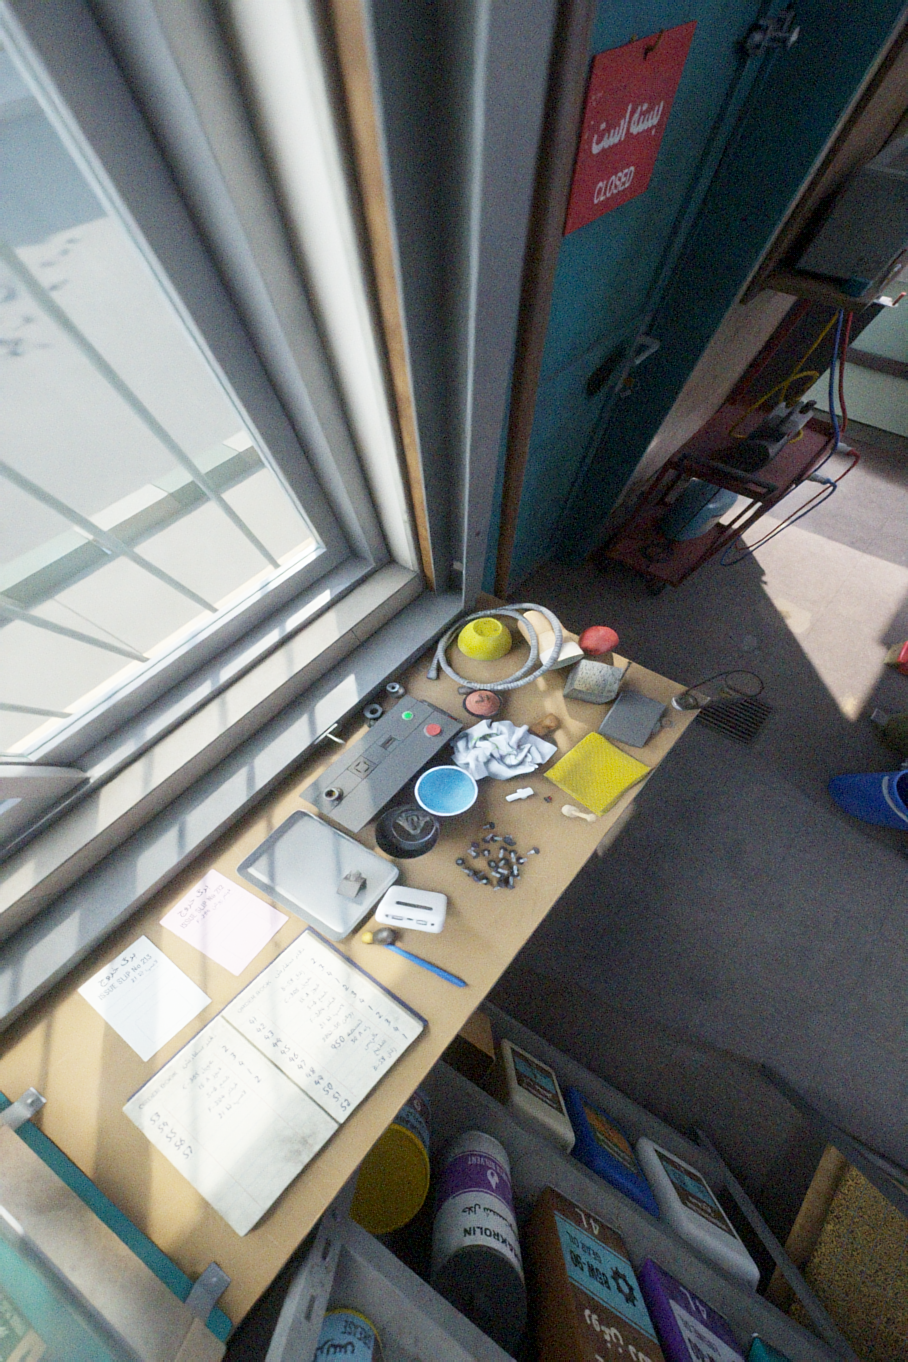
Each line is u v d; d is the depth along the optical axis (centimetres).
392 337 28.1
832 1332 71.4
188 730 50.9
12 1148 40.8
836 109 58.2
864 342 168.1
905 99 69.6
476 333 24.6
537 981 126.0
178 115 19.3
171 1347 34.9
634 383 104.5
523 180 19.7
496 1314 55.2
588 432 114.5
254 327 29.1
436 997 49.4
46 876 44.3
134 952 50.8
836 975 127.4
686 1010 123.5
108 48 18.1
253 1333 43.2
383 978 50.1
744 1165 110.1
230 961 50.5
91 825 46.3
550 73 20.7
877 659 172.3
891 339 163.6
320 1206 42.2
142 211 22.1
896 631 177.9
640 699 63.4
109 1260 37.5
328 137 19.3
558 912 133.5
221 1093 44.5
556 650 60.0
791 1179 109.1
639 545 181.6
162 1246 41.0
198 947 51.1
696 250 77.8
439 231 23.6
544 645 62.3
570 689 60.3
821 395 191.3
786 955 129.4
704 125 59.8
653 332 92.8
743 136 64.1
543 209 25.5
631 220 62.7
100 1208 41.2
